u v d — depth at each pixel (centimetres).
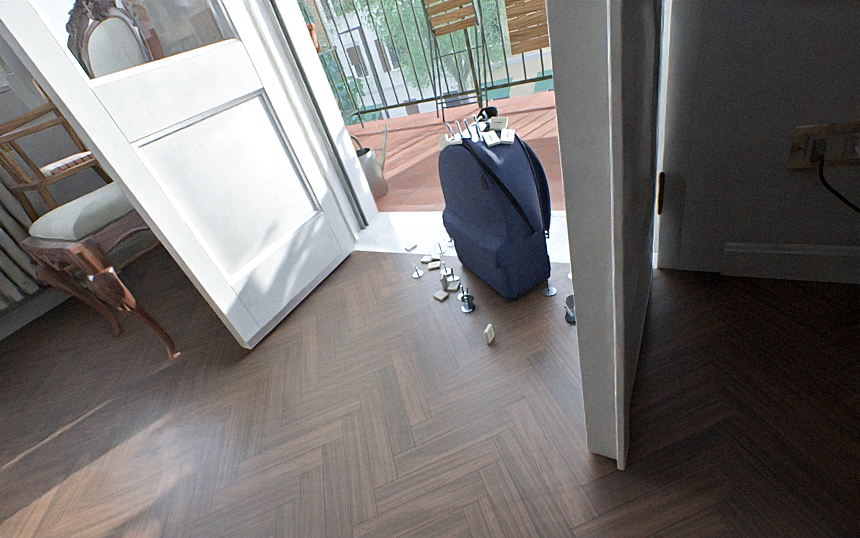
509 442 75.9
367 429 87.6
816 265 83.6
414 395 91.5
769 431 64.8
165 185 99.0
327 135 152.5
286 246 129.3
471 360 95.1
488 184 90.7
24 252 183.2
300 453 87.5
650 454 67.1
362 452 83.3
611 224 41.2
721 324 83.5
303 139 131.4
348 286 138.1
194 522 81.2
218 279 111.2
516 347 94.4
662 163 86.6
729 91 73.7
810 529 53.8
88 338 163.1
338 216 147.5
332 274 148.2
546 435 74.9
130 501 90.2
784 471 59.9
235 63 110.2
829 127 69.6
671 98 78.6
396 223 167.9
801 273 85.9
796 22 64.4
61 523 90.7
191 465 93.6
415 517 69.7
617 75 31.2
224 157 110.2
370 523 71.1
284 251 128.8
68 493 97.5
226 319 115.2
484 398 85.4
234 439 96.3
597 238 42.9
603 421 61.8
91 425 116.5
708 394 72.5
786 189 78.8
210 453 94.9
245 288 118.3
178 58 98.4
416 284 127.3
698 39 71.3
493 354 94.6
